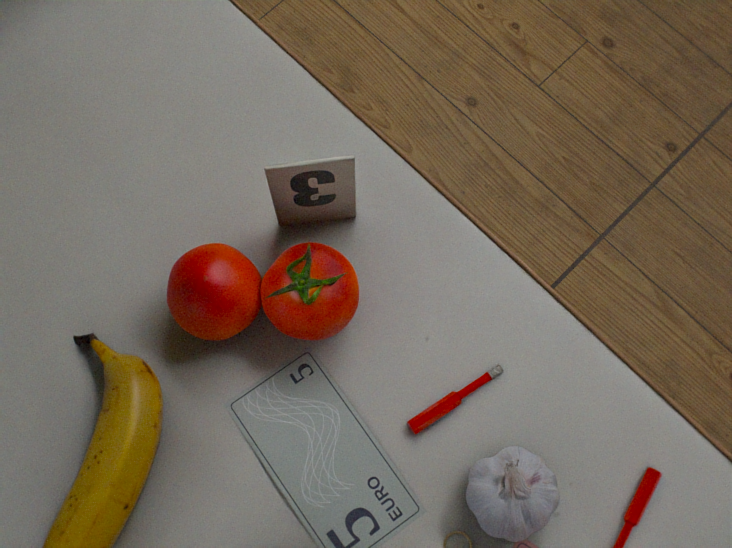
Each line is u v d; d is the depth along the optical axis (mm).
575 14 1682
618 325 1494
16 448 523
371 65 1649
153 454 500
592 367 537
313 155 581
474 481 488
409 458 520
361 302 550
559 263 1528
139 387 501
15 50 607
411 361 538
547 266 1527
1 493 515
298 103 593
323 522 508
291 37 1669
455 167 1585
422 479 517
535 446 522
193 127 588
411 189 573
